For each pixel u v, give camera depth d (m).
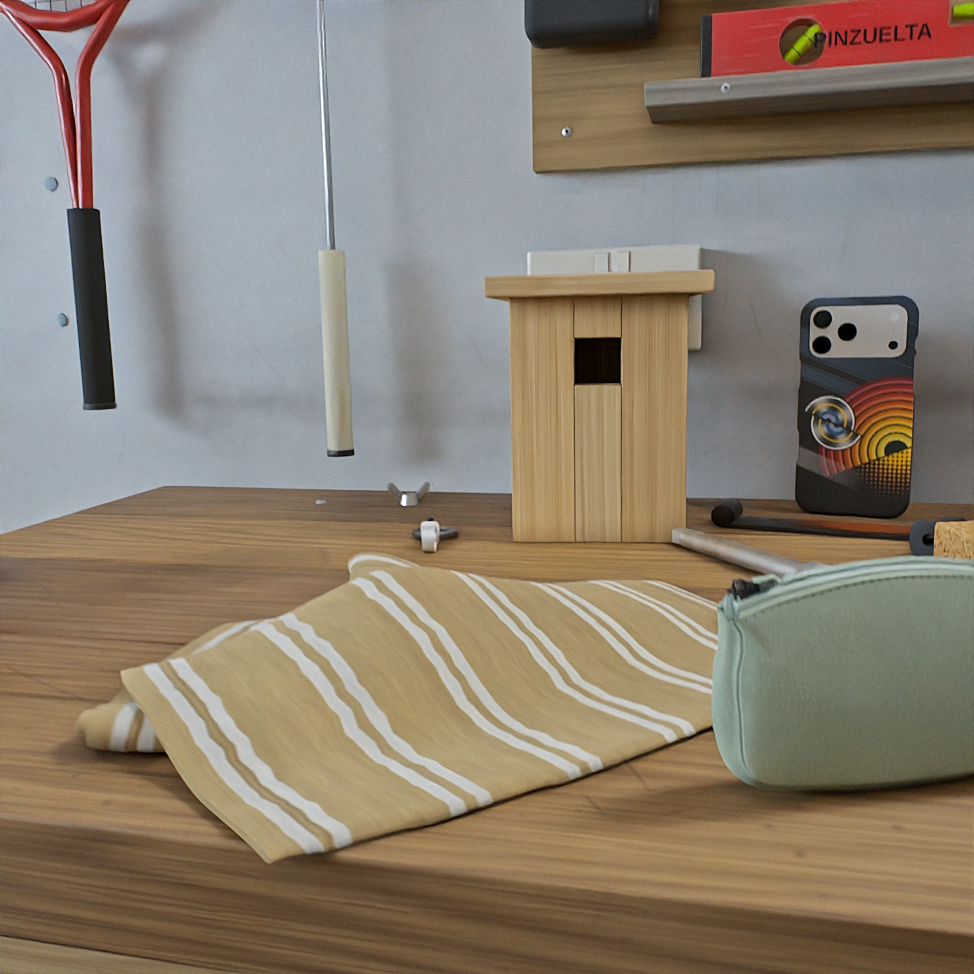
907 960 0.250
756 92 0.715
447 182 0.867
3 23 0.947
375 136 0.879
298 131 0.896
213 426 0.965
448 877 0.278
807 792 0.318
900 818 0.300
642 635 0.441
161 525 0.772
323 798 0.311
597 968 0.272
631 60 0.796
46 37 0.940
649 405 0.660
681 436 0.661
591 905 0.269
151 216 0.942
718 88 0.721
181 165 0.927
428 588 0.415
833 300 0.729
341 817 0.299
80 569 0.635
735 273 0.822
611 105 0.805
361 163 0.885
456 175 0.864
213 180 0.922
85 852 0.309
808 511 0.762
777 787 0.311
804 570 0.539
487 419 0.898
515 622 0.416
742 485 0.851
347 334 0.875
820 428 0.748
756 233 0.812
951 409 0.801
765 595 0.300
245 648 0.386
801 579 0.312
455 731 0.356
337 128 0.887
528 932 0.275
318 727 0.349
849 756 0.306
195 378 0.961
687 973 0.265
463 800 0.308
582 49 0.804
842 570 0.307
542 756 0.337
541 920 0.273
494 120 0.851
